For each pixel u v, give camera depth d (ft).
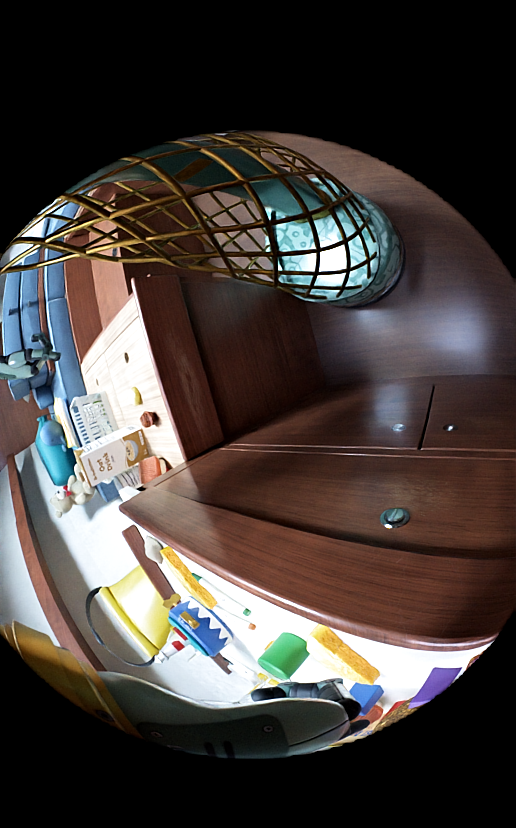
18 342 2.359
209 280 1.681
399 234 1.512
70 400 2.944
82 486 3.360
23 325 2.369
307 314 2.636
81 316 2.874
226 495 1.017
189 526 0.786
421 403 1.388
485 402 1.074
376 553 0.473
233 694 1.612
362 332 2.356
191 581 0.974
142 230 2.366
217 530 0.729
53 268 2.373
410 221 1.395
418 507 0.605
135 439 2.157
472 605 0.244
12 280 1.962
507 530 0.358
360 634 0.328
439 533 0.487
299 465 1.093
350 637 0.485
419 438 0.980
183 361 1.522
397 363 2.247
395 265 1.539
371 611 0.350
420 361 2.075
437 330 1.826
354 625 0.340
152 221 2.433
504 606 0.174
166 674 1.799
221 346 1.791
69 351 2.862
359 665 0.470
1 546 2.974
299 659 0.587
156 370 1.403
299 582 0.471
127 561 2.902
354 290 1.675
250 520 0.736
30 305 2.370
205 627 1.025
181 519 0.840
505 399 1.001
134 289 1.253
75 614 2.240
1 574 2.527
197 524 0.787
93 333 3.050
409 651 0.369
